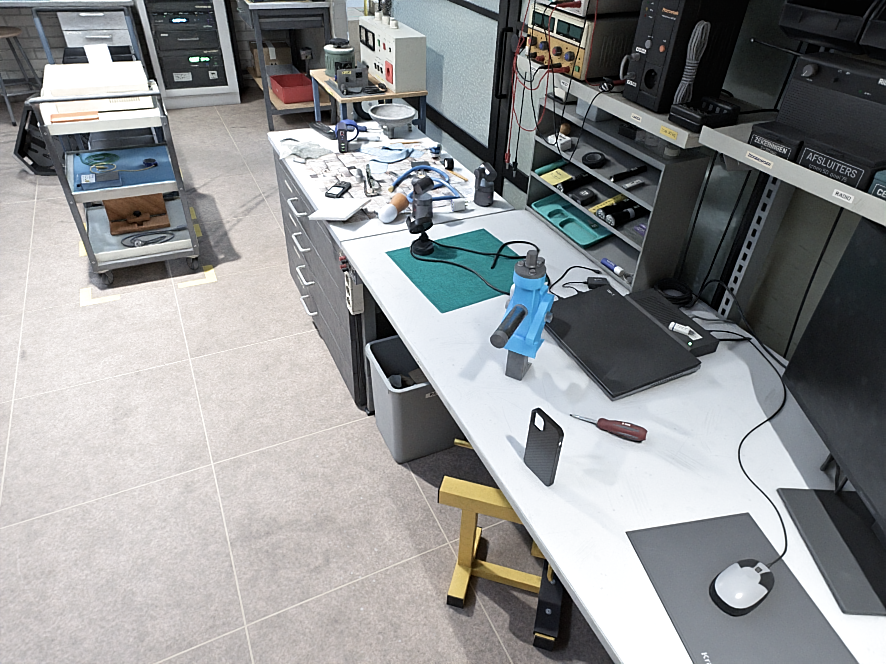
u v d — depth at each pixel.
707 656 0.905
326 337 2.507
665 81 1.273
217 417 2.240
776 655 0.912
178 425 2.202
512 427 1.260
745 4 1.253
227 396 2.329
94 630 1.620
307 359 2.522
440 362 1.419
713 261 1.644
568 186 1.866
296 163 2.333
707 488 1.156
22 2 4.036
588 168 1.727
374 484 2.022
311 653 1.588
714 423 1.295
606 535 1.063
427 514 1.936
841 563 1.030
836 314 1.078
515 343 1.314
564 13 1.481
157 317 2.712
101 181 2.658
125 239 2.912
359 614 1.672
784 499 1.132
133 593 1.701
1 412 2.225
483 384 1.363
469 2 2.530
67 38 4.252
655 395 1.358
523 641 1.632
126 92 2.417
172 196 3.365
